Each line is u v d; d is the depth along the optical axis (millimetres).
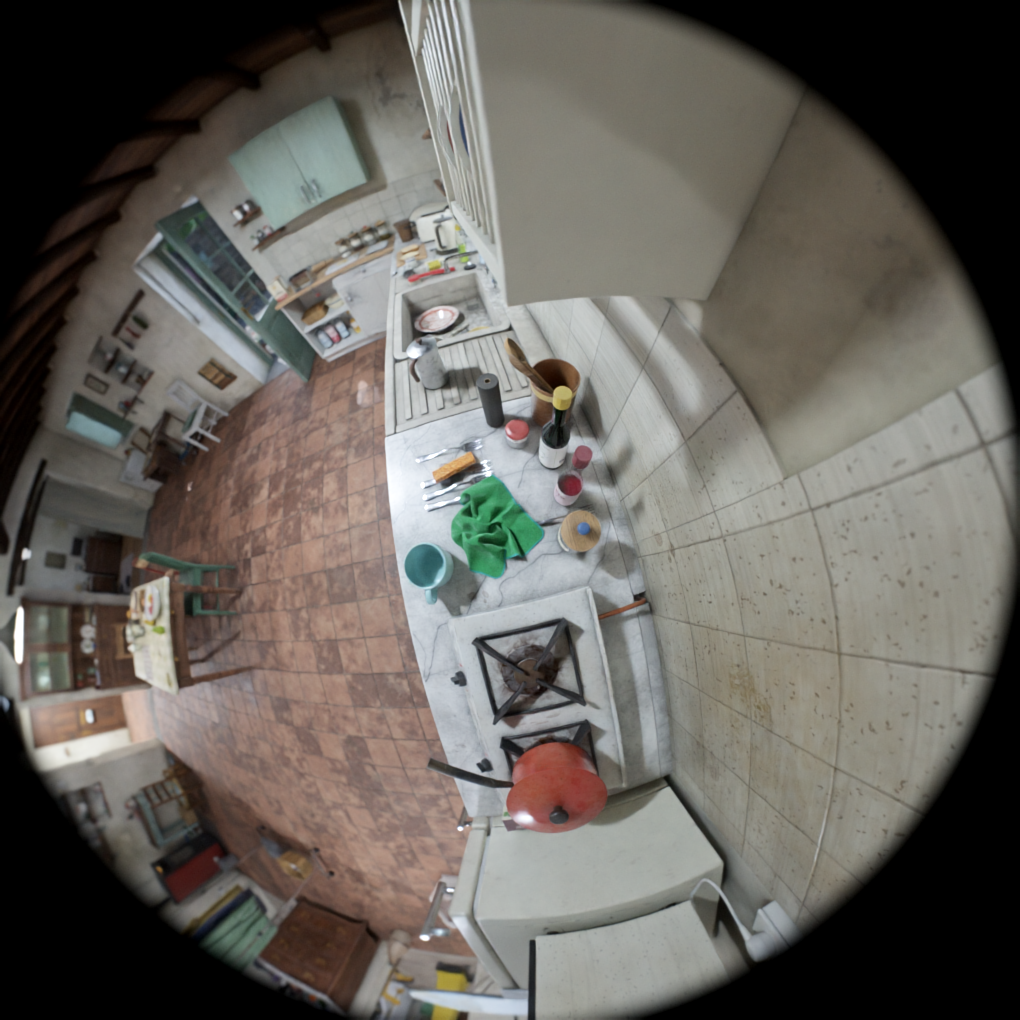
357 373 2075
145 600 816
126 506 1872
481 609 601
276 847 748
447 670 568
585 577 592
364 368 2078
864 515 81
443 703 544
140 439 1732
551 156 73
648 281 173
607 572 588
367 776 1159
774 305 113
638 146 57
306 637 1486
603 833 303
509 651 497
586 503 638
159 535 2111
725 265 137
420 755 1202
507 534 631
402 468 723
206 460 2227
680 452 341
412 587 632
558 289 184
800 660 140
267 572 1659
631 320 336
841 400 88
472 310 1129
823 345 86
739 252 114
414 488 702
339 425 1922
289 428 2028
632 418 458
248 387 2276
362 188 947
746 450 210
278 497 1829
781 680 161
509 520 642
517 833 365
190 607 1182
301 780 1138
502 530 631
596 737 417
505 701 467
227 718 1316
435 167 940
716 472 271
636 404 427
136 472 1841
